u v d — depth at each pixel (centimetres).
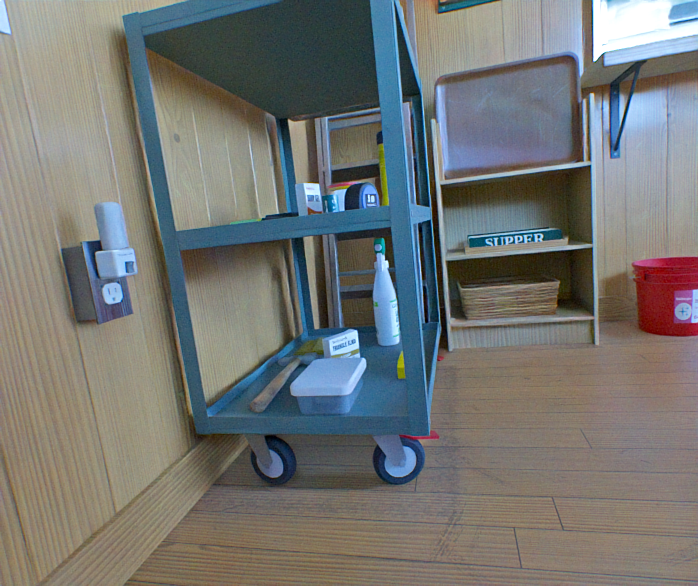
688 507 69.5
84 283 61.5
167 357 81.8
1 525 51.1
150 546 72.4
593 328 150.7
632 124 163.6
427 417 73.2
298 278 143.0
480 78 153.3
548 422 101.2
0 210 53.6
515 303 157.2
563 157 149.3
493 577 60.4
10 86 55.9
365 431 76.5
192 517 80.9
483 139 154.7
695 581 56.3
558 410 106.5
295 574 64.8
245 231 74.8
